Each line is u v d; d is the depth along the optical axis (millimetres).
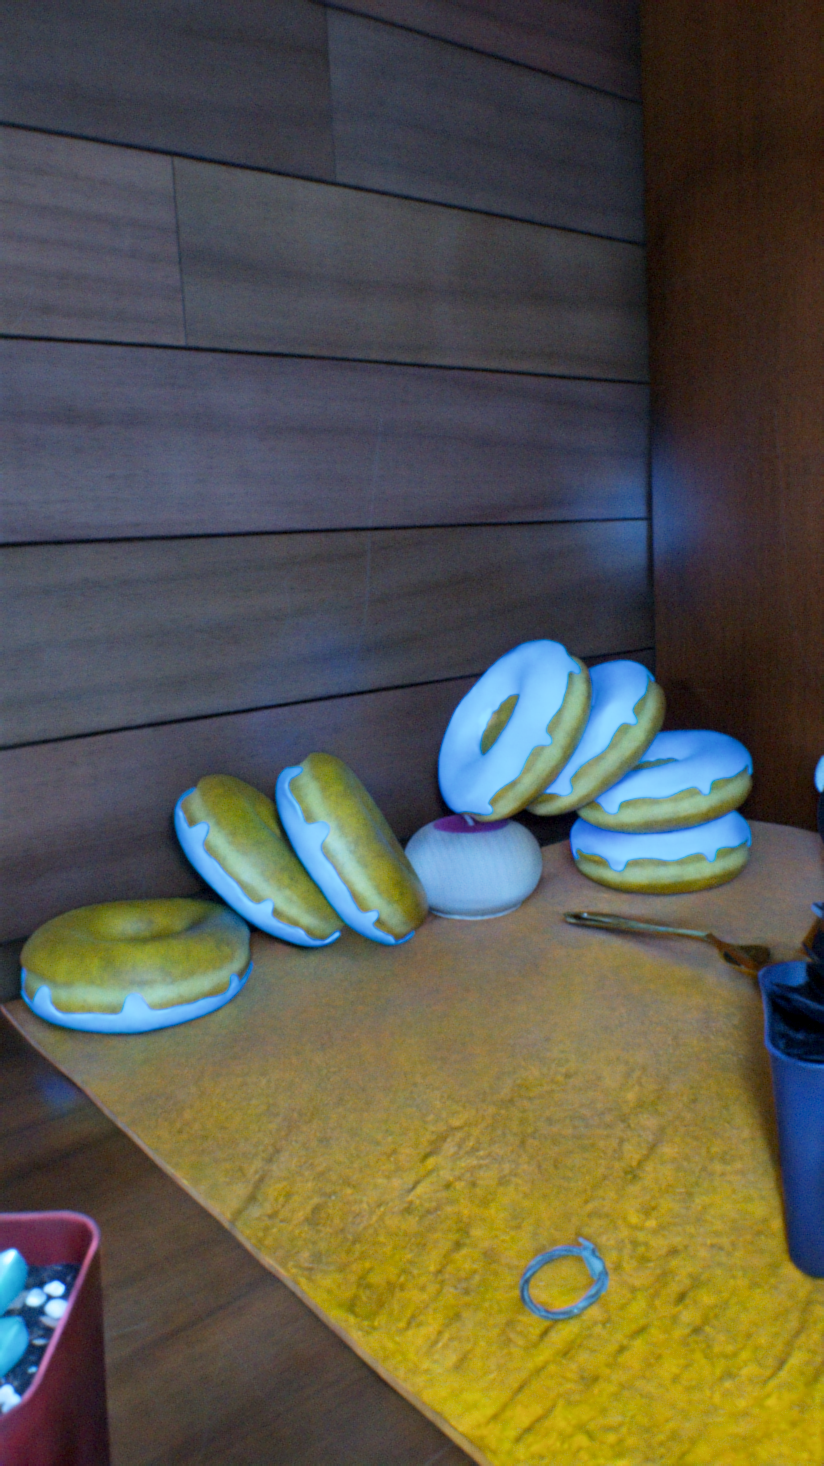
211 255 504
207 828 465
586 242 656
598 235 663
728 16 613
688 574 700
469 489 618
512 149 612
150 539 502
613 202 667
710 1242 278
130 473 491
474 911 527
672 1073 367
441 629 616
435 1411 226
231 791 482
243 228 513
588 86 645
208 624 524
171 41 480
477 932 513
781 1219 285
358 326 560
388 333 572
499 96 602
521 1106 353
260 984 466
